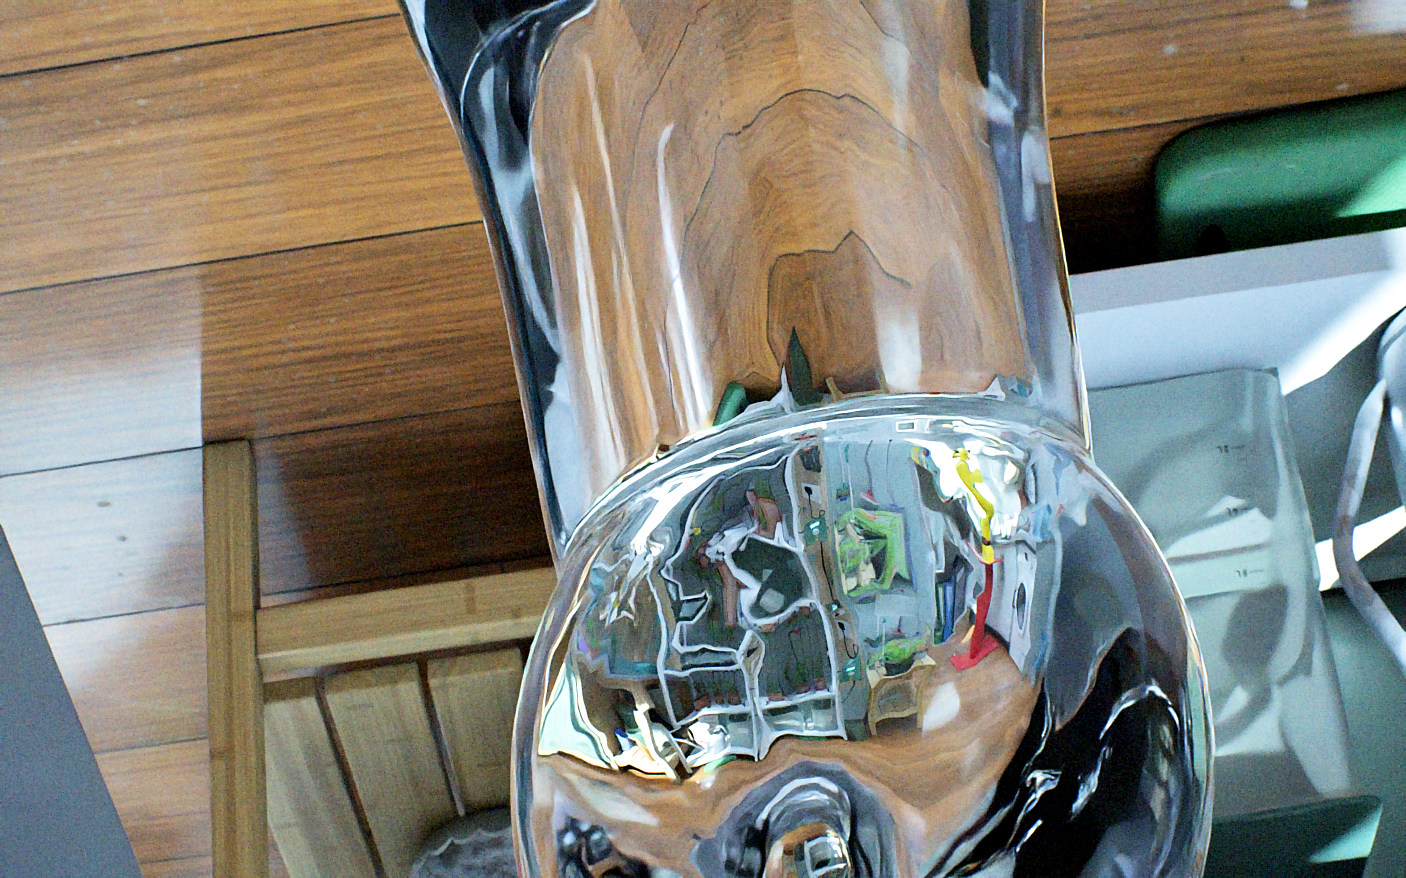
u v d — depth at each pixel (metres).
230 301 2.088
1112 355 2.082
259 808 2.120
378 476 2.287
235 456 2.217
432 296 2.110
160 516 2.298
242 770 2.128
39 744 0.128
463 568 2.408
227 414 2.198
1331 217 2.095
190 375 2.153
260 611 2.178
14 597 0.129
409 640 2.169
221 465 2.215
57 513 2.279
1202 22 1.960
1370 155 2.041
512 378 2.202
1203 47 1.981
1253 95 2.028
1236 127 2.041
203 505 2.206
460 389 2.206
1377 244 2.043
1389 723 2.370
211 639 2.166
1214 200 2.064
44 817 0.127
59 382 2.142
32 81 1.879
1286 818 1.976
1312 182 2.059
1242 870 2.035
